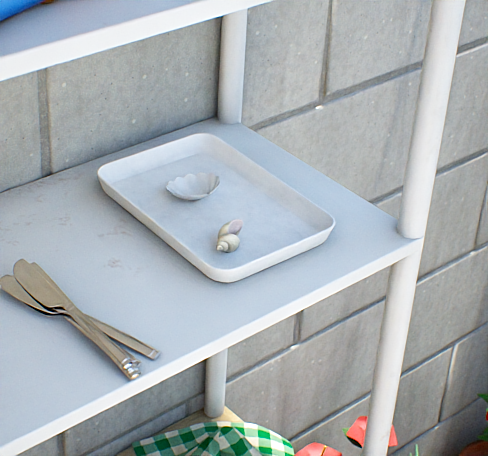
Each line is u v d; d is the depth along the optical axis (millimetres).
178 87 1256
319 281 1059
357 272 1079
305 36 1356
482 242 1890
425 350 1937
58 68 1134
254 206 1151
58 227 1108
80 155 1208
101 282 1039
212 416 1555
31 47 710
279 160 1236
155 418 1525
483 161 1770
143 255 1077
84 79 1163
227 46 1243
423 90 1039
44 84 1138
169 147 1211
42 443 1389
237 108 1288
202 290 1038
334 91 1442
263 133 1389
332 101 1454
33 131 1150
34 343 964
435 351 1965
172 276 1053
